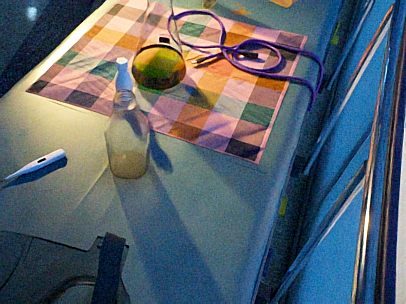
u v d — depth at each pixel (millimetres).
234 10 1050
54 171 687
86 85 842
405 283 509
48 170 688
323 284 873
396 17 567
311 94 883
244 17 1031
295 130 778
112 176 682
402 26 546
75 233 607
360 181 445
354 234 781
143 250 590
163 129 759
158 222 622
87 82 849
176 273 566
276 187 683
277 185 687
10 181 672
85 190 661
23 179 675
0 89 1963
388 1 1446
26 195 653
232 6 1065
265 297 730
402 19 557
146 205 643
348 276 727
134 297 543
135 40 956
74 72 871
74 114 784
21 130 751
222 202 649
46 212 632
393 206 349
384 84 474
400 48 515
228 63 901
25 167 679
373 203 360
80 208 637
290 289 1217
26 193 656
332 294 784
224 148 728
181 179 680
